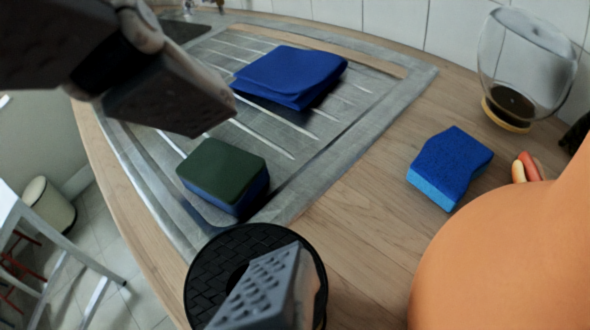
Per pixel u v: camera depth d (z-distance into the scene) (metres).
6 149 1.068
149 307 1.080
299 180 0.304
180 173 0.297
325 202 0.284
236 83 0.436
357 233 0.256
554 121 0.313
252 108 0.414
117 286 1.157
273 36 0.587
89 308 0.944
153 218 0.298
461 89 0.384
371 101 0.390
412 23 0.451
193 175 0.293
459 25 0.381
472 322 0.089
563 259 0.058
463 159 0.261
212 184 0.280
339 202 0.282
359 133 0.340
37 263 1.268
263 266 0.063
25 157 1.206
